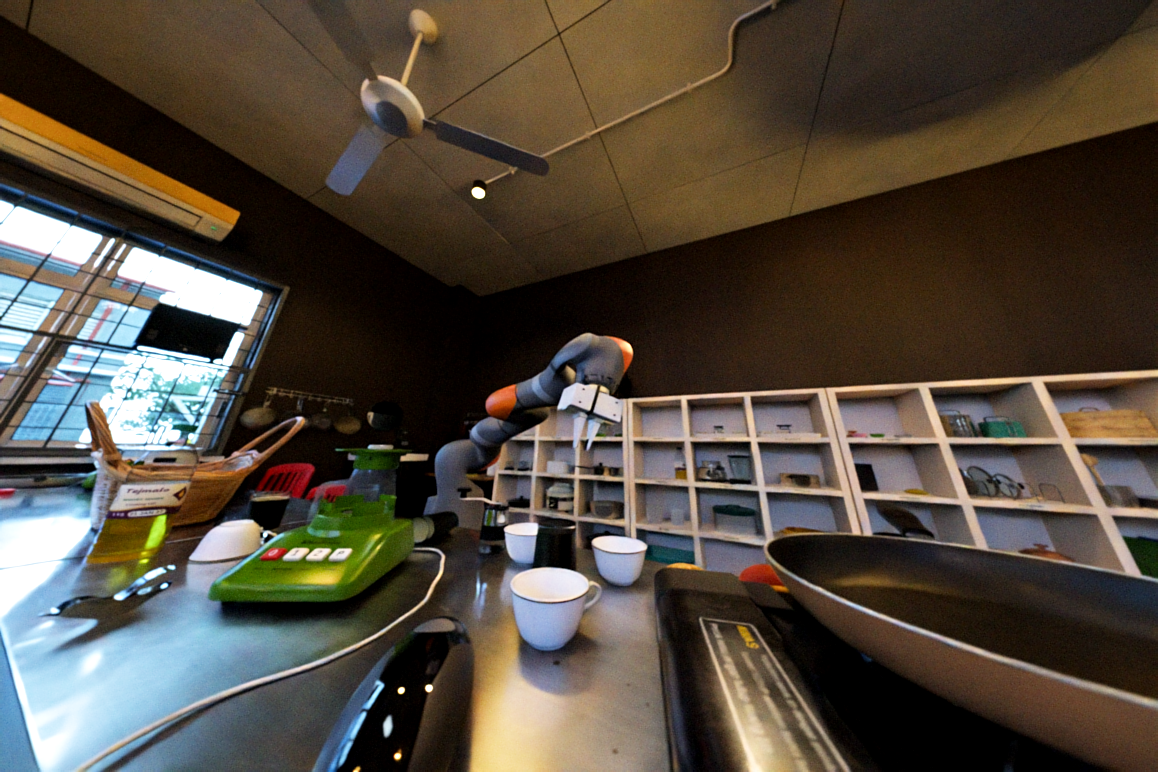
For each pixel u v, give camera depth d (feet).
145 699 0.798
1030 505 4.660
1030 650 0.616
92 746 0.673
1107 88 5.612
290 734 0.712
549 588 1.249
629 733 0.736
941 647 0.446
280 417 7.364
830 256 7.985
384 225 9.550
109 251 5.824
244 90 5.986
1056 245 6.196
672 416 8.424
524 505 8.627
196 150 6.819
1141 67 5.303
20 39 5.135
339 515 1.626
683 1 4.663
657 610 0.932
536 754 0.680
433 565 1.754
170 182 5.939
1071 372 5.583
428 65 5.522
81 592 1.346
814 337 7.558
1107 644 0.643
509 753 0.680
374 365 9.792
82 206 5.467
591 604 1.179
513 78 5.684
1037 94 5.730
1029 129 6.335
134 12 4.932
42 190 5.149
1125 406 5.050
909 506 5.917
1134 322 5.448
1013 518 5.325
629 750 0.694
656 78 5.630
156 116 6.360
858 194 7.999
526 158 4.929
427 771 0.534
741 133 6.555
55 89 5.368
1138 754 0.345
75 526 2.355
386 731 0.550
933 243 7.104
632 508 7.154
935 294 6.793
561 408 2.097
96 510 2.276
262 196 7.764
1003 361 6.005
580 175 7.649
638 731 0.742
